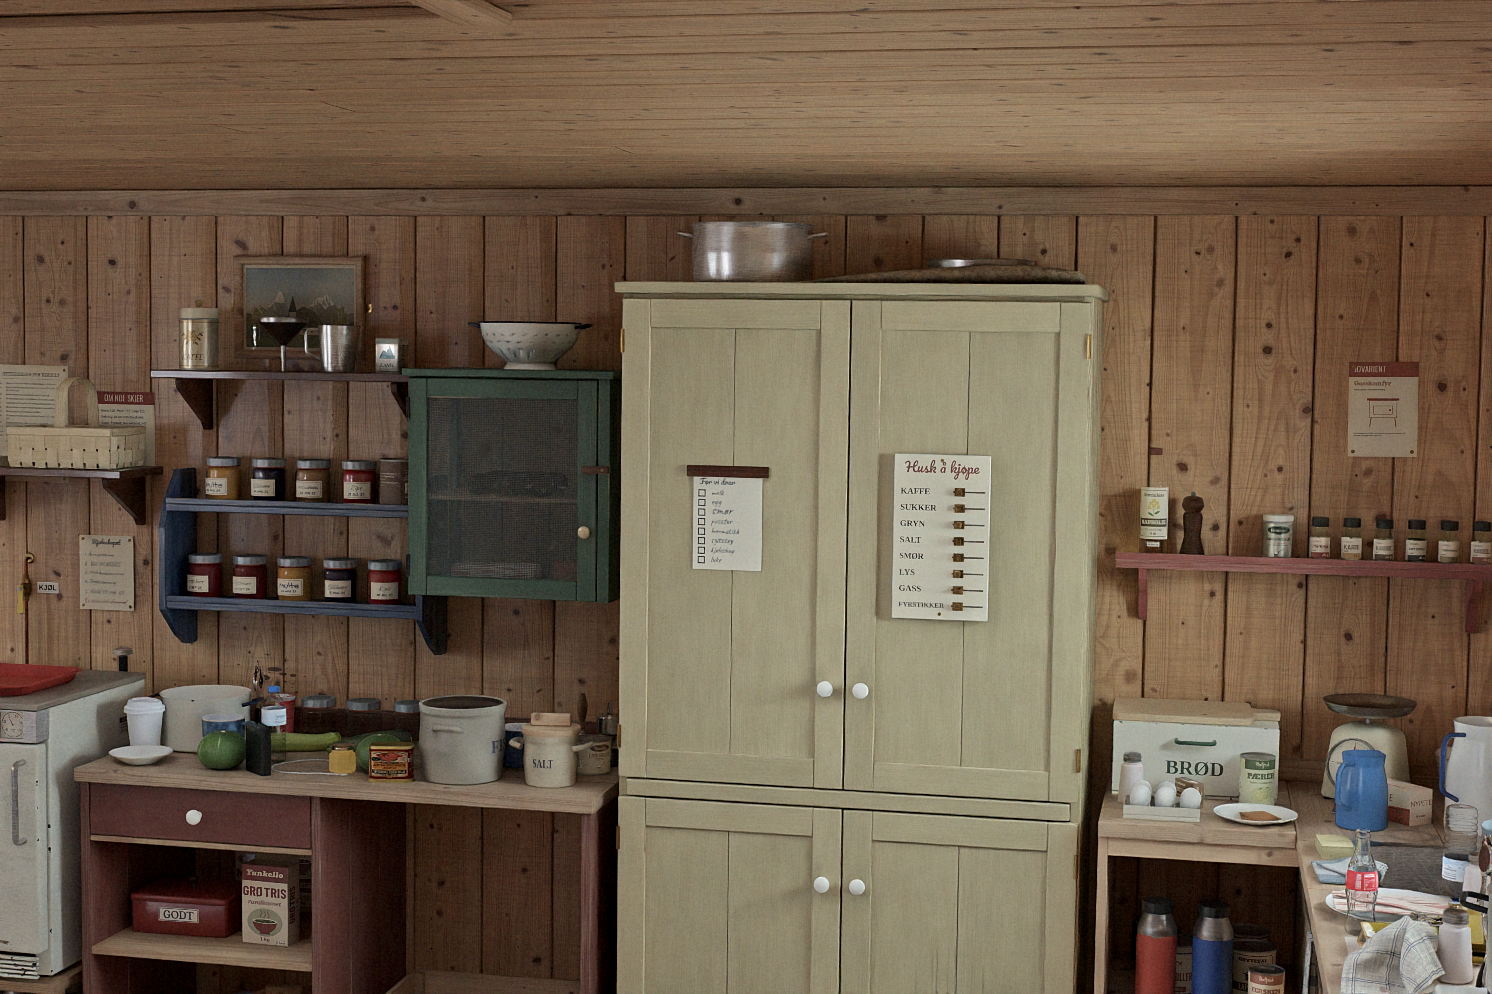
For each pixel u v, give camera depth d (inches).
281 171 179.62
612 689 196.86
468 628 199.47
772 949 175.73
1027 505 168.59
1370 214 178.52
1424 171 164.51
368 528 200.94
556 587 183.64
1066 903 169.85
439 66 110.59
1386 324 179.65
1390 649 181.38
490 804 177.52
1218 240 182.10
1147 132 138.66
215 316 198.08
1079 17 91.63
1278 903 184.91
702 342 173.42
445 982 197.22
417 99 125.60
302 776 183.43
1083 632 168.91
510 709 199.10
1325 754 183.15
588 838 176.68
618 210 192.63
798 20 93.56
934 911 172.52
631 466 175.17
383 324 199.18
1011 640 169.62
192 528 203.68
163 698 194.17
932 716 171.44
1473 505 179.47
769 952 175.80
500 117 135.04
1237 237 182.08
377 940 195.49
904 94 120.30
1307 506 182.25
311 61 109.42
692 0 88.88
